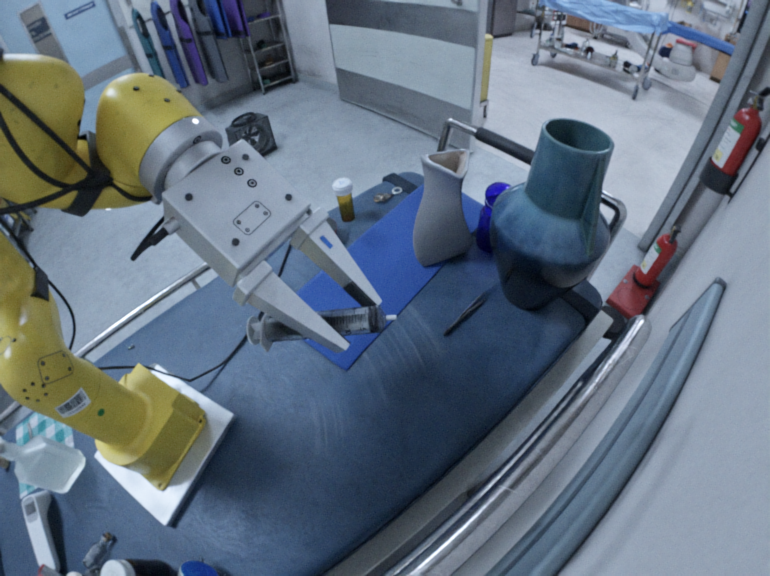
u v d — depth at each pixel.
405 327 0.564
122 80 0.200
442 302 0.589
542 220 0.408
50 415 0.267
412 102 2.369
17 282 0.271
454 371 0.513
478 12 1.505
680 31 2.785
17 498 0.391
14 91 0.129
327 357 0.537
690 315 0.452
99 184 0.223
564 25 5.168
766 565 0.075
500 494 0.183
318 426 0.476
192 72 2.819
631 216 1.844
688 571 0.117
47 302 0.296
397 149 2.365
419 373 0.515
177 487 0.411
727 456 0.161
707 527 0.130
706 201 1.242
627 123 2.639
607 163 0.338
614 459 0.319
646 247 1.649
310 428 0.475
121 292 1.743
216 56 2.652
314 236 0.283
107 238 2.081
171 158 0.220
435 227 0.573
